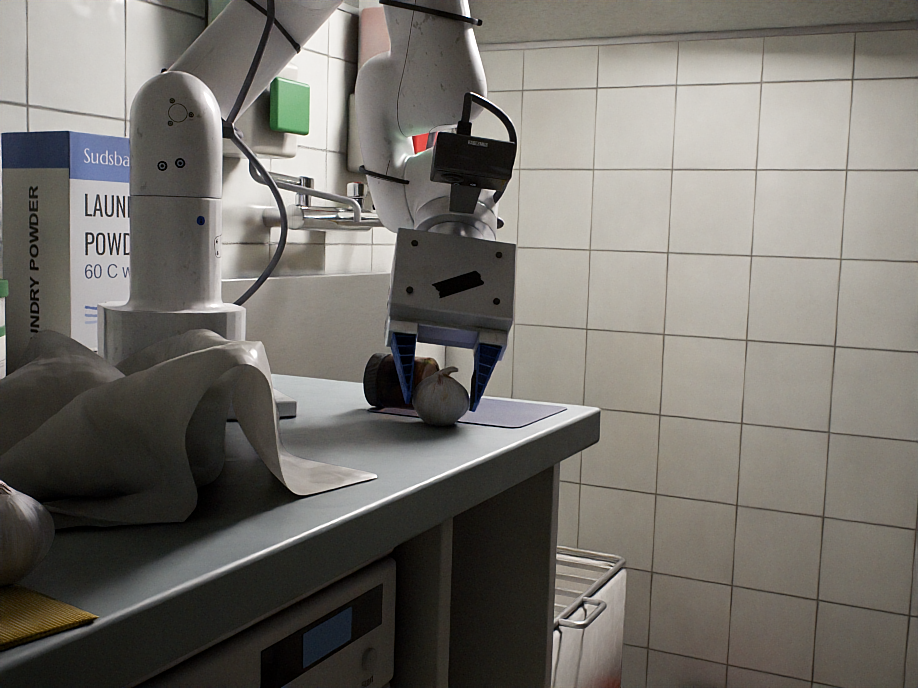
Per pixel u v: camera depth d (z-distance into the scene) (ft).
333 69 5.556
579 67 6.433
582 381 6.586
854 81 5.755
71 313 3.331
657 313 6.342
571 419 3.114
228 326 3.014
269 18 3.281
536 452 2.851
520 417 3.091
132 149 2.965
